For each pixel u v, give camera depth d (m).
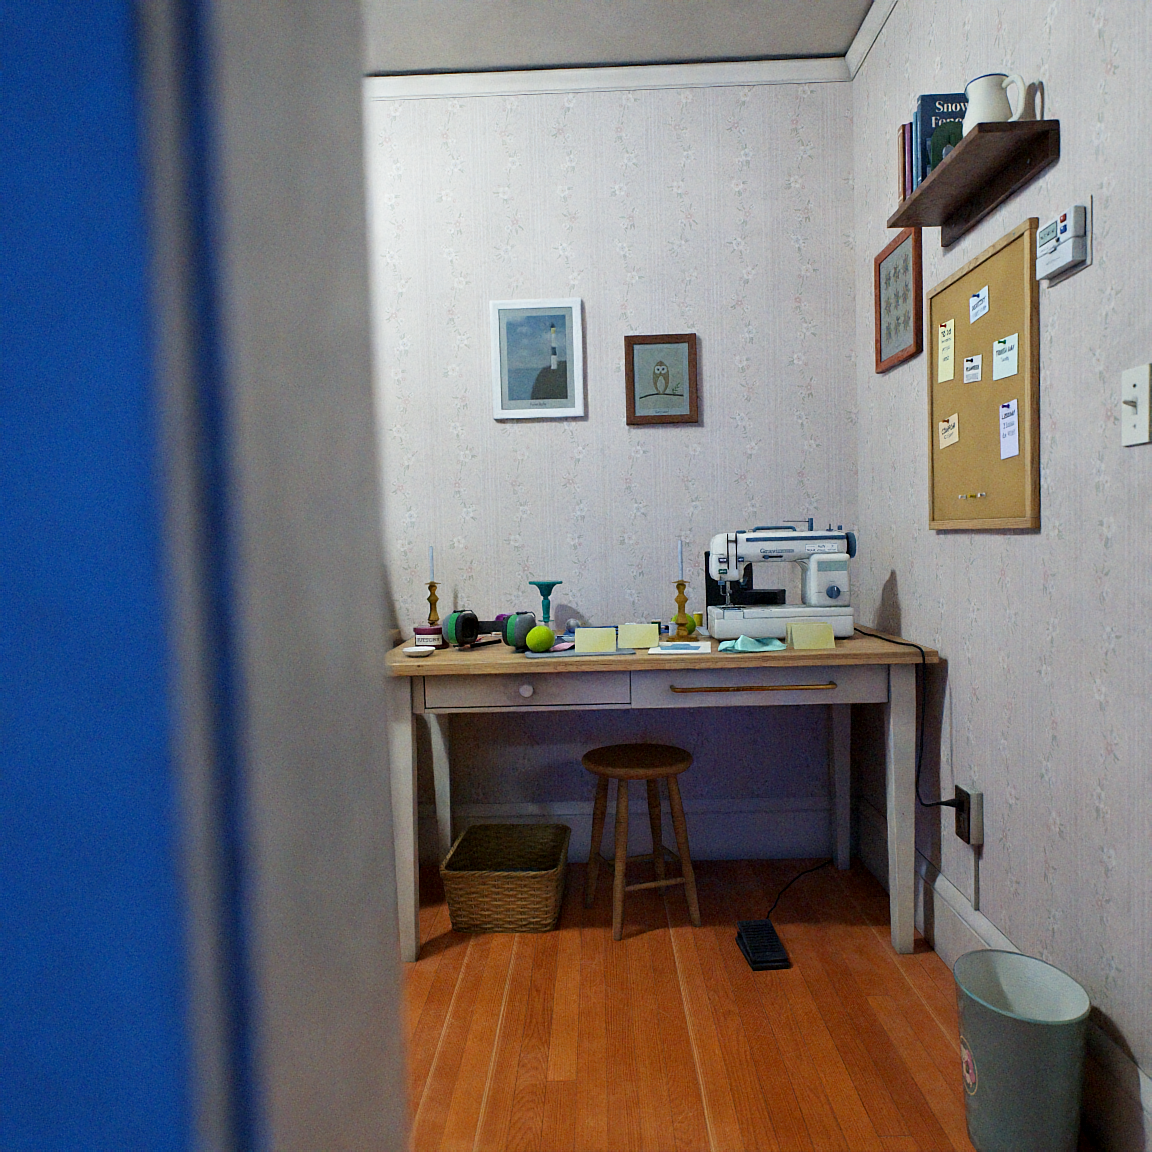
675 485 2.876
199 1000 0.186
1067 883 1.634
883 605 2.641
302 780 0.235
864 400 2.771
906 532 2.429
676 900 2.601
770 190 2.825
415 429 2.887
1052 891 1.689
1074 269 1.546
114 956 0.182
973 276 1.930
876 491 2.677
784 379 2.852
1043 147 1.608
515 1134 1.603
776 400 2.855
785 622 2.404
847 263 2.830
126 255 0.175
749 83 2.805
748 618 2.408
